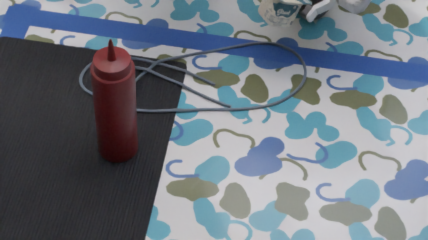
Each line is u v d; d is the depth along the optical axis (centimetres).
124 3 133.4
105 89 101.0
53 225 105.7
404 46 130.7
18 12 130.6
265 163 114.3
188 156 114.3
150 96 120.6
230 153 115.1
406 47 130.6
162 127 117.0
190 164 113.4
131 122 107.4
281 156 115.2
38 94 119.6
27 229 105.1
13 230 104.9
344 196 111.5
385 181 113.5
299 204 110.2
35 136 114.7
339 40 130.7
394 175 114.2
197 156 114.4
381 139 118.2
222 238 106.2
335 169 114.3
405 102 123.1
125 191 109.7
